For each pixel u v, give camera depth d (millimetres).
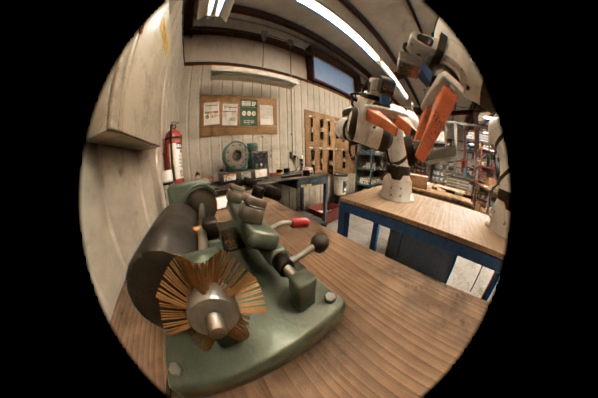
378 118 263
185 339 97
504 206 131
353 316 178
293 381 99
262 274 221
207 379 66
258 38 1704
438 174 1944
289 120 2281
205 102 1488
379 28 1606
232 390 79
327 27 1842
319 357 127
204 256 90
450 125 6019
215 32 1301
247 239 189
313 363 120
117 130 135
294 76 2147
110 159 176
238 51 1656
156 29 151
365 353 120
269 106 2020
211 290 65
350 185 3592
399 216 418
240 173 1565
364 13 1347
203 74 1366
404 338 119
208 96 1489
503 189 137
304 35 1993
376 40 1970
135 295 64
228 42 1517
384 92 279
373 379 84
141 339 82
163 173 562
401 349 106
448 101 100
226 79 1423
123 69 92
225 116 1692
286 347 115
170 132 696
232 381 77
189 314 54
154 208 543
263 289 191
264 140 2107
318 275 273
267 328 134
